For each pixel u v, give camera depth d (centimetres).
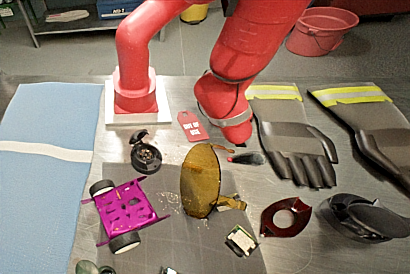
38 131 71.8
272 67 165.2
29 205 56.2
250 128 45.1
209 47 196.3
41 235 50.8
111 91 73.2
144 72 56.1
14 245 50.9
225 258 40.3
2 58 279.0
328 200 40.4
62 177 58.9
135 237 41.5
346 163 45.1
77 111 73.1
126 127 64.5
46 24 261.8
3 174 64.4
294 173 45.2
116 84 64.6
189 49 201.3
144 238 45.5
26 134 72.2
